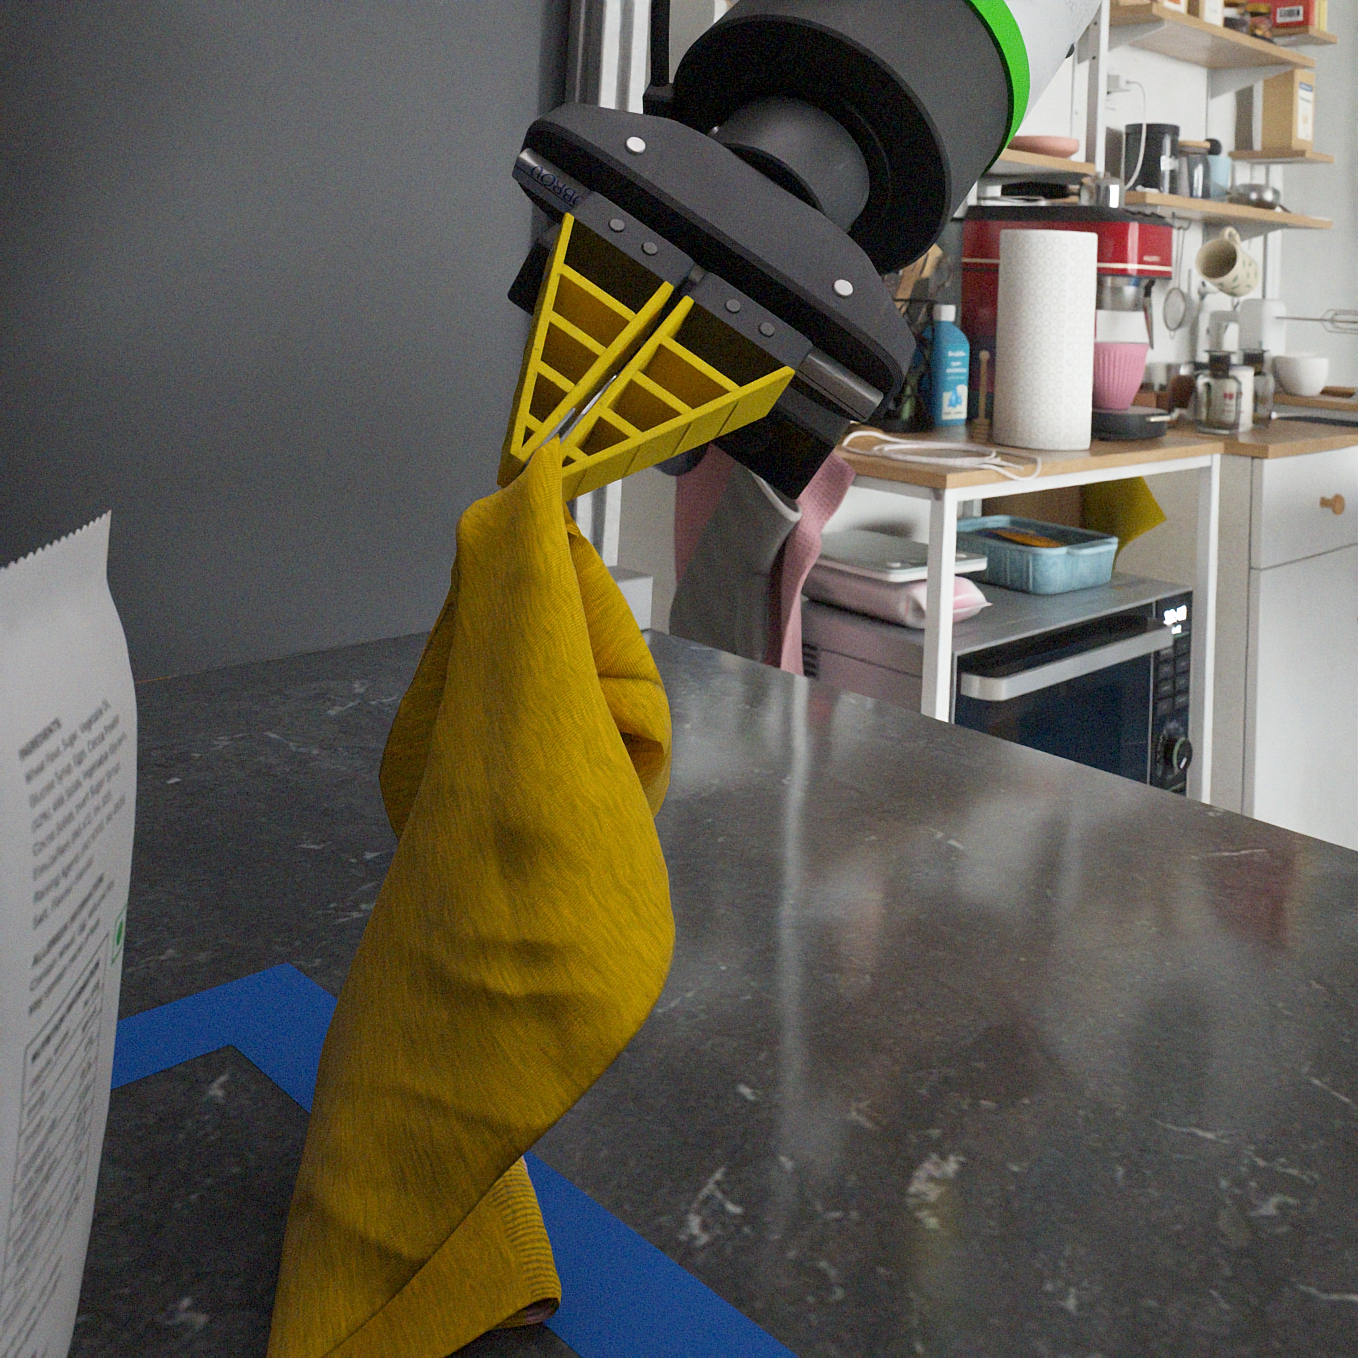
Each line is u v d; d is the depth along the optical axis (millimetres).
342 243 859
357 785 635
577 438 343
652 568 1755
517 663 312
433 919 308
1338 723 2210
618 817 301
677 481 1653
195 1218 348
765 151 406
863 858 582
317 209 847
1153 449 1710
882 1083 420
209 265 799
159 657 777
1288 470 2082
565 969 285
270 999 450
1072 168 1928
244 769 648
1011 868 580
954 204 436
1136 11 2216
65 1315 245
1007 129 468
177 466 785
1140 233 1787
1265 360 2522
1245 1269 348
